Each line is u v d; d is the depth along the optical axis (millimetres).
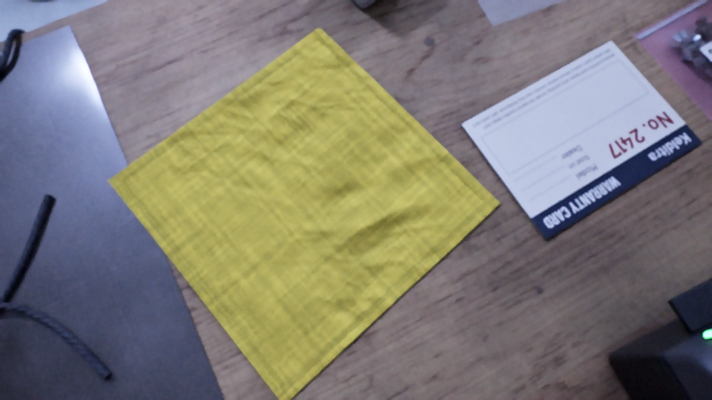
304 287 338
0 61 385
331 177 364
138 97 385
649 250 350
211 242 347
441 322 333
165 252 344
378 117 380
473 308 336
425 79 393
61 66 392
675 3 419
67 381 318
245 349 324
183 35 404
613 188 362
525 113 381
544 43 405
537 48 403
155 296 335
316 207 356
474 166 370
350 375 322
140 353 324
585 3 418
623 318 335
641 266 347
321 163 367
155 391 316
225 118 378
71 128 375
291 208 356
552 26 410
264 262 343
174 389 317
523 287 341
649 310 337
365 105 383
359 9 414
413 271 342
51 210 354
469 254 348
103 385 317
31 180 361
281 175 364
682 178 368
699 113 386
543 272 345
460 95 389
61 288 336
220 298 335
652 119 381
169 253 344
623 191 364
